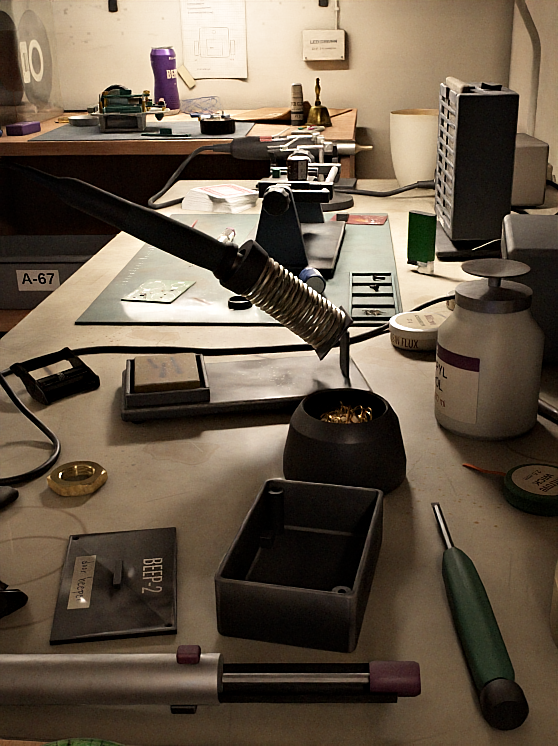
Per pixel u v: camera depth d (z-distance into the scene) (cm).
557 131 149.3
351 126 175.5
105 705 35.7
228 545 46.2
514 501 49.1
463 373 55.4
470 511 48.8
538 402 60.2
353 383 62.7
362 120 209.9
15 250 206.1
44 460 55.5
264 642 39.1
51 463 54.5
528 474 50.1
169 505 50.1
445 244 98.5
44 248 205.5
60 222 222.8
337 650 38.2
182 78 210.5
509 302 53.9
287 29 204.2
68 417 61.3
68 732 34.4
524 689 36.0
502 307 54.0
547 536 46.3
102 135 169.1
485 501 49.7
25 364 66.0
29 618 41.0
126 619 40.3
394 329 72.0
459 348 55.1
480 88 96.1
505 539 46.1
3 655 35.8
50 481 51.8
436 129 129.8
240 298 83.8
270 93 209.7
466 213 94.5
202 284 89.4
